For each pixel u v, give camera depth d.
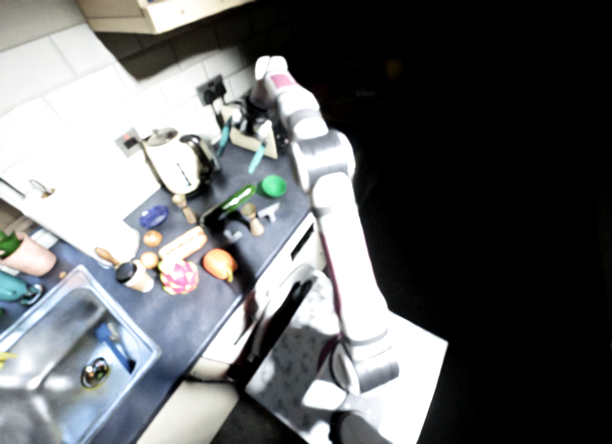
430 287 1.534
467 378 1.203
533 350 1.250
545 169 2.136
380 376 0.305
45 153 0.580
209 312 0.625
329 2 1.360
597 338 1.248
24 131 0.525
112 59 0.625
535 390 1.134
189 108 0.910
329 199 0.275
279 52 1.200
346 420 0.338
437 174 2.160
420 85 2.644
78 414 0.609
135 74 0.693
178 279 0.587
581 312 1.345
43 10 0.472
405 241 1.756
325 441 0.490
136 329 0.598
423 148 2.398
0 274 0.620
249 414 1.172
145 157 0.837
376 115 1.159
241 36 0.964
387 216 1.903
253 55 1.065
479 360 1.250
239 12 0.907
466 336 1.333
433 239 1.750
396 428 0.496
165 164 0.753
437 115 2.774
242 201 0.815
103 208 0.638
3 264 0.613
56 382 0.660
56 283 0.695
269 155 0.982
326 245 0.291
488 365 1.230
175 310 0.631
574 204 1.861
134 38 0.649
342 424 0.344
